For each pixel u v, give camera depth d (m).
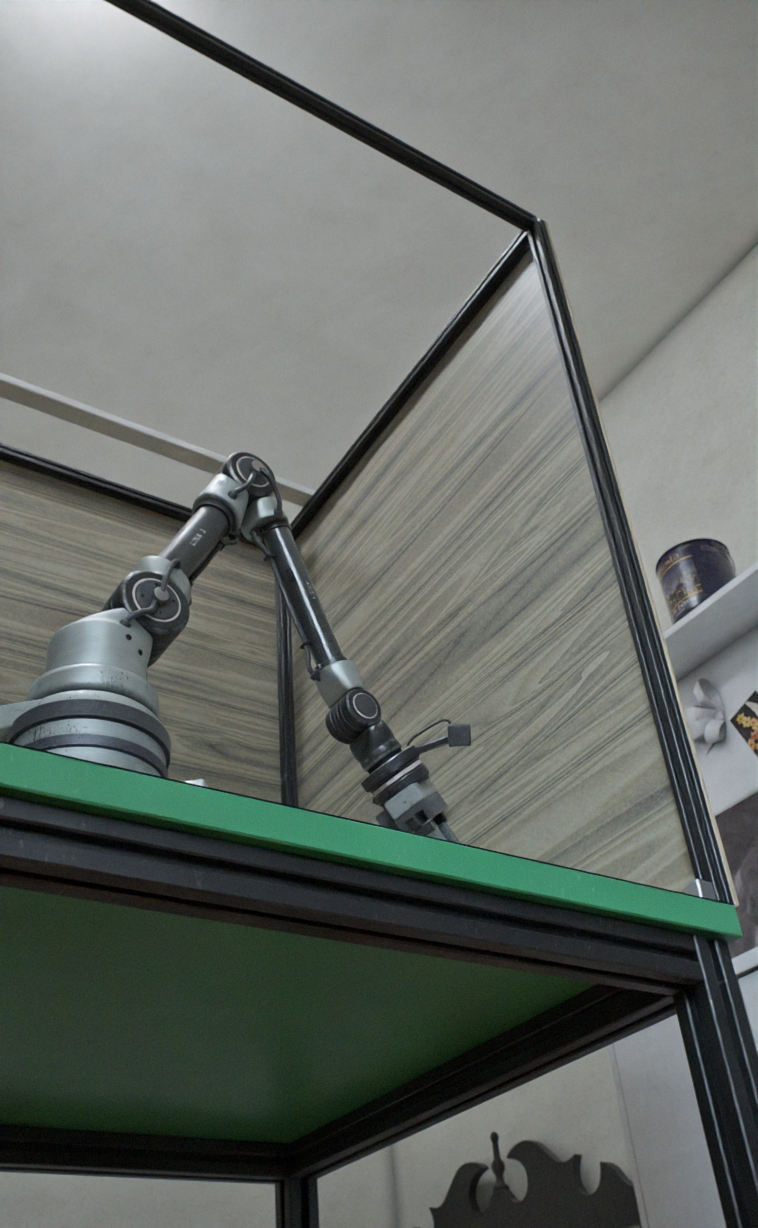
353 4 2.355
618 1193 2.366
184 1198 2.777
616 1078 1.902
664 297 3.012
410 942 0.823
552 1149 2.645
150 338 2.992
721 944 0.968
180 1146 1.355
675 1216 1.724
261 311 2.950
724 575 2.488
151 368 3.071
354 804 1.619
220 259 2.817
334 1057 1.159
